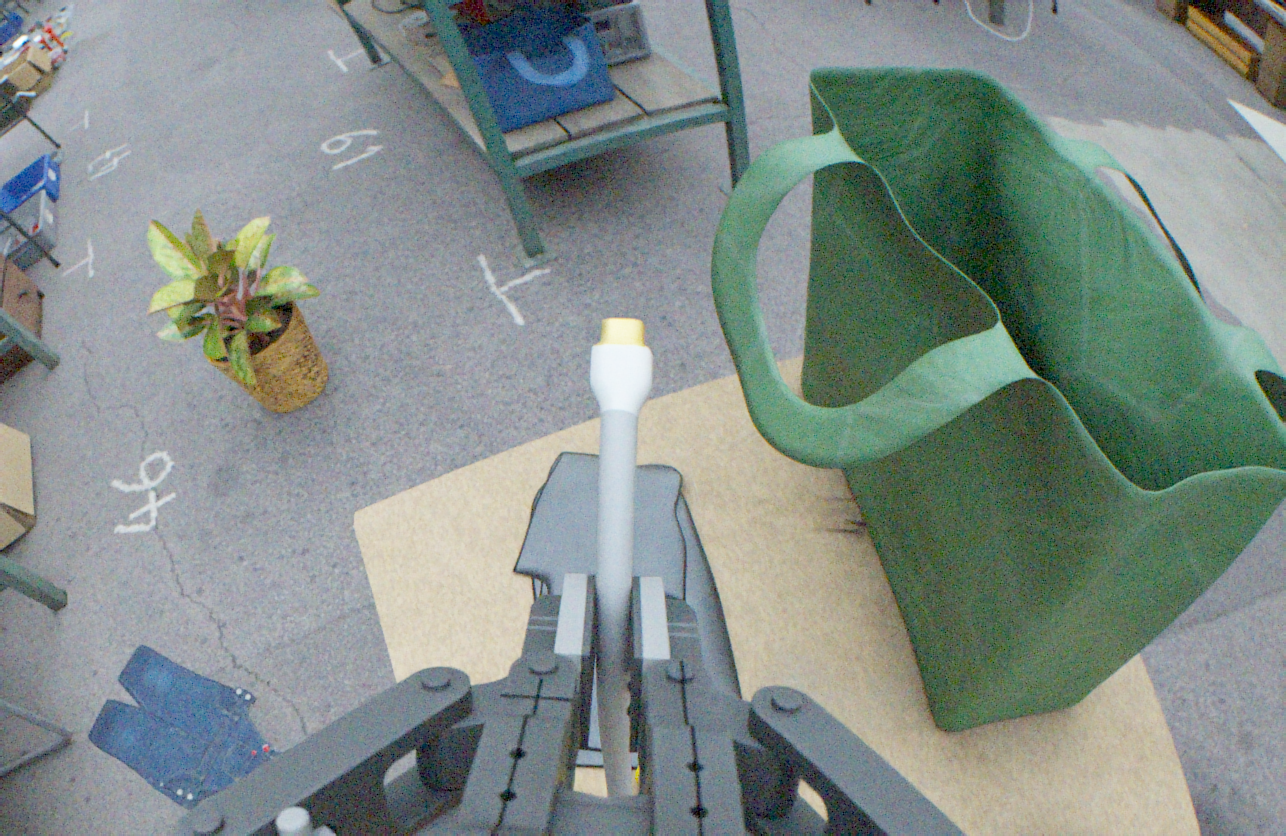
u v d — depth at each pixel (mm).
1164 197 562
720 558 518
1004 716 386
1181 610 210
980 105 181
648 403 559
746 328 321
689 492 535
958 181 249
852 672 461
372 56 1826
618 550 141
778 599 493
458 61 949
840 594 470
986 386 191
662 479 535
